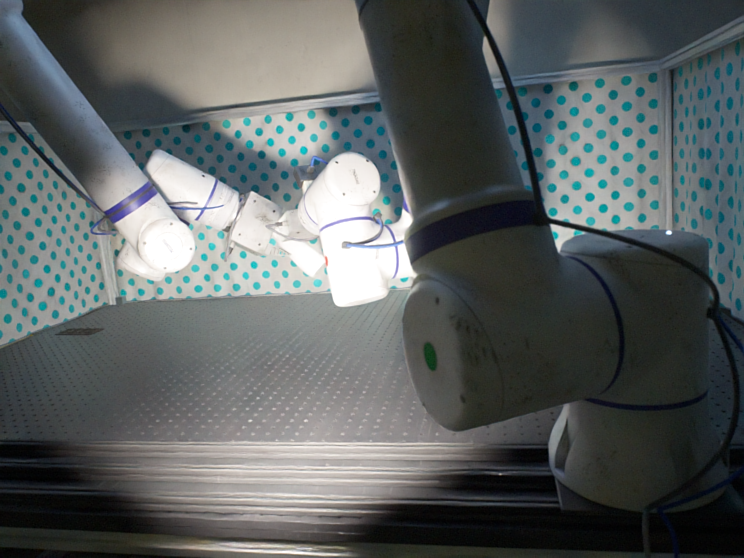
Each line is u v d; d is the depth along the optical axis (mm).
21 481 896
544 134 1836
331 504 732
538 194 604
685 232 684
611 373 606
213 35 2018
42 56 981
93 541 814
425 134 636
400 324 1572
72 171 1036
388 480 791
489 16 1847
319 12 1939
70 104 1000
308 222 1143
